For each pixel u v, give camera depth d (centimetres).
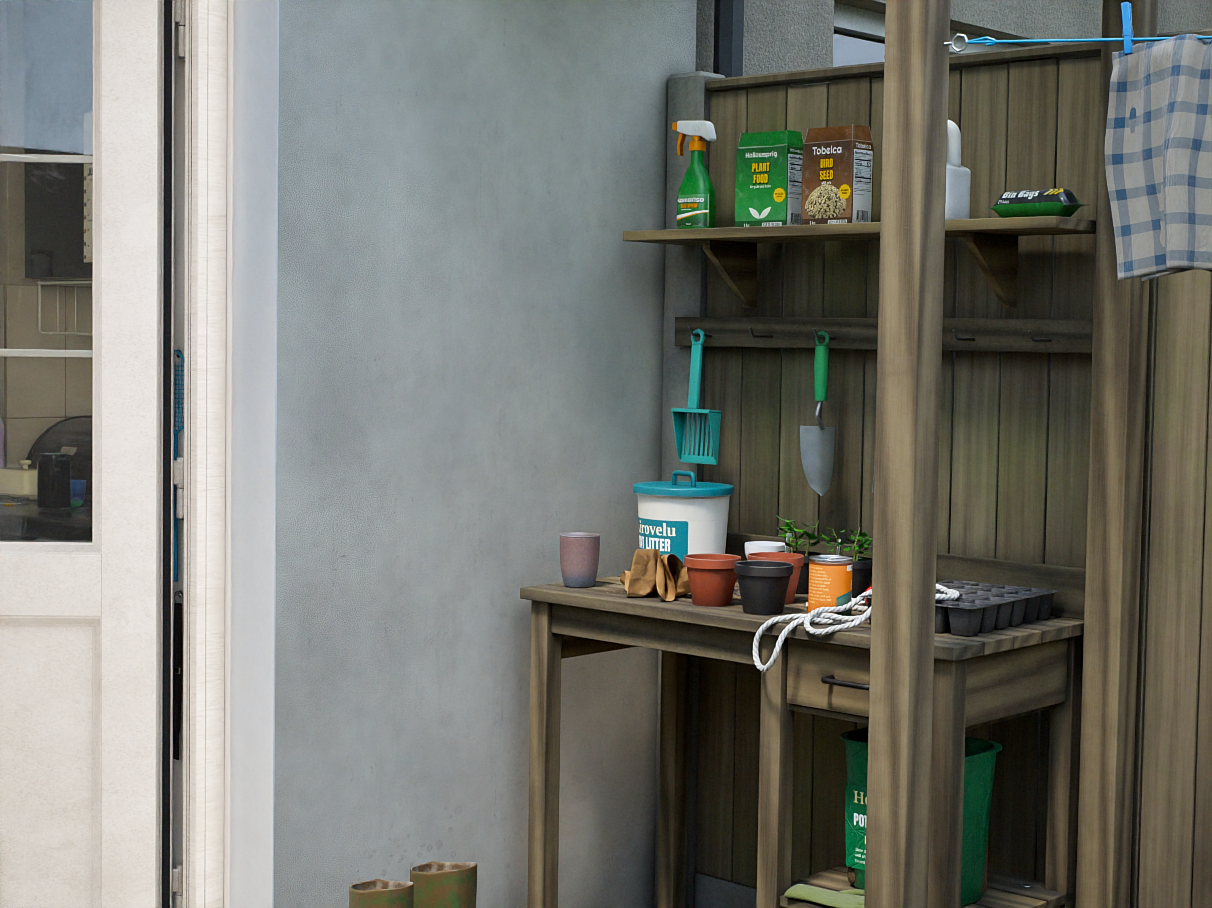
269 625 338.3
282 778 340.6
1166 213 260.7
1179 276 332.1
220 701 347.0
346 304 345.8
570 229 387.3
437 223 360.9
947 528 365.1
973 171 358.9
